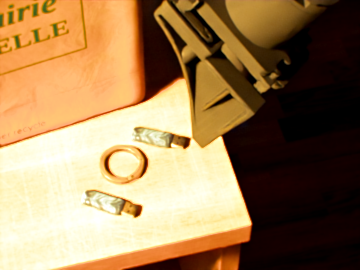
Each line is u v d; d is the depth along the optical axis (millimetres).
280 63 674
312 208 1925
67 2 768
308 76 2128
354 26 2218
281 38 655
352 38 2196
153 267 1239
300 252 1865
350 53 2169
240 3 648
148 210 848
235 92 658
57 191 859
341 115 2065
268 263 1850
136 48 847
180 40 671
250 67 654
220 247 911
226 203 853
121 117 908
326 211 1921
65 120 889
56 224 838
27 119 867
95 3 783
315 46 2181
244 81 670
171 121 906
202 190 861
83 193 849
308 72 2135
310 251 1867
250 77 735
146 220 842
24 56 797
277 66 671
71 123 897
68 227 837
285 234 1889
